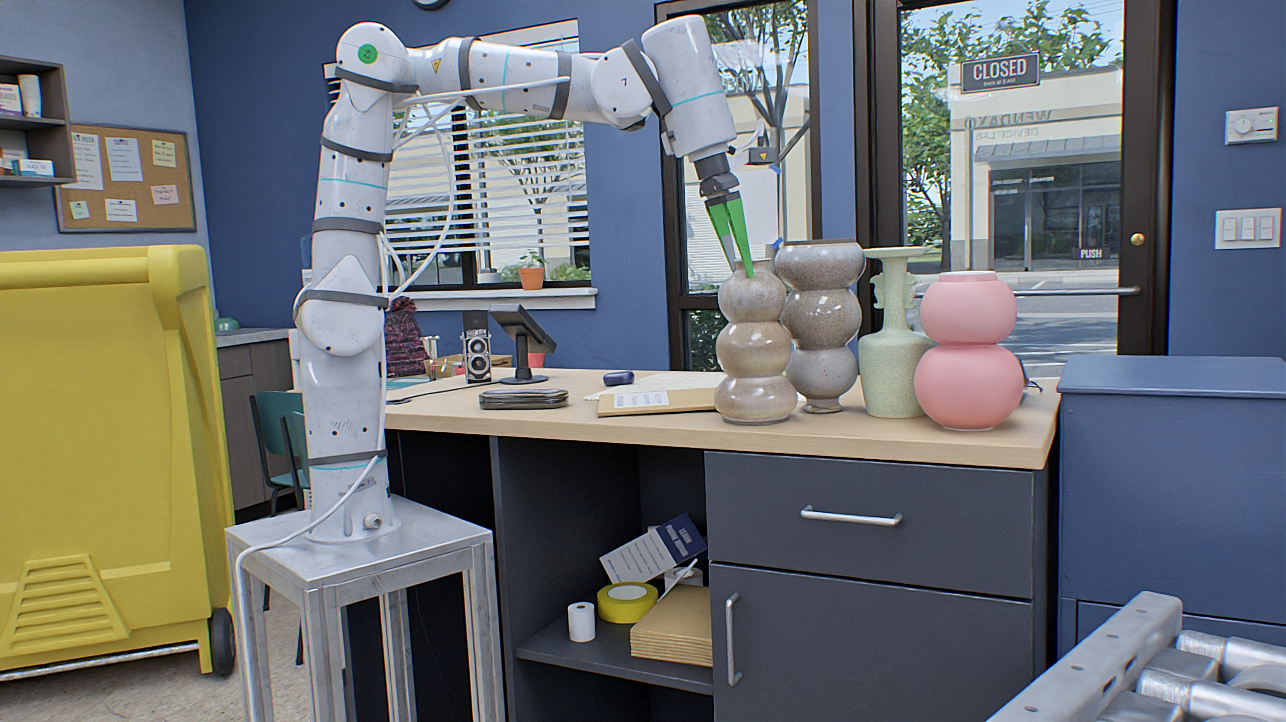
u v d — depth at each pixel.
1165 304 2.926
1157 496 1.359
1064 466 1.412
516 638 1.705
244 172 4.689
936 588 1.314
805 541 1.381
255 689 1.640
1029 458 1.221
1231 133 2.752
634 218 3.721
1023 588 1.247
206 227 4.865
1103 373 1.491
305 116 4.450
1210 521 1.333
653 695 2.192
